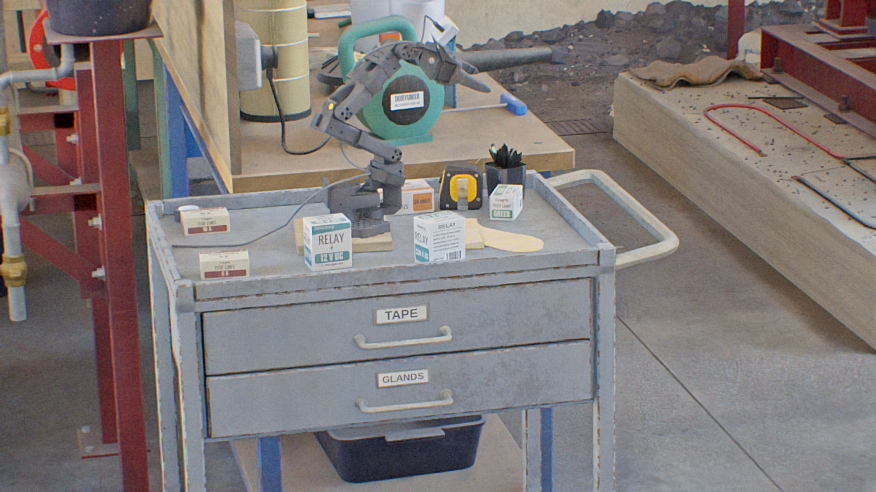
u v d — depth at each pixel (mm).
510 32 8498
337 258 3255
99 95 3887
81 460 4698
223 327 3155
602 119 7489
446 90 4082
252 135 3903
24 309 3756
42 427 4886
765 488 4478
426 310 3215
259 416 3206
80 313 5637
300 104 4010
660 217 6352
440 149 3780
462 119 3982
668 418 4857
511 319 3251
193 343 3149
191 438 3191
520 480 4047
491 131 3893
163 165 5351
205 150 4629
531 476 3814
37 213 3975
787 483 4500
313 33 4714
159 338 3591
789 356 5219
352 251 3333
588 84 7999
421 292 3207
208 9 3760
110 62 3875
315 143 3838
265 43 3955
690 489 4482
